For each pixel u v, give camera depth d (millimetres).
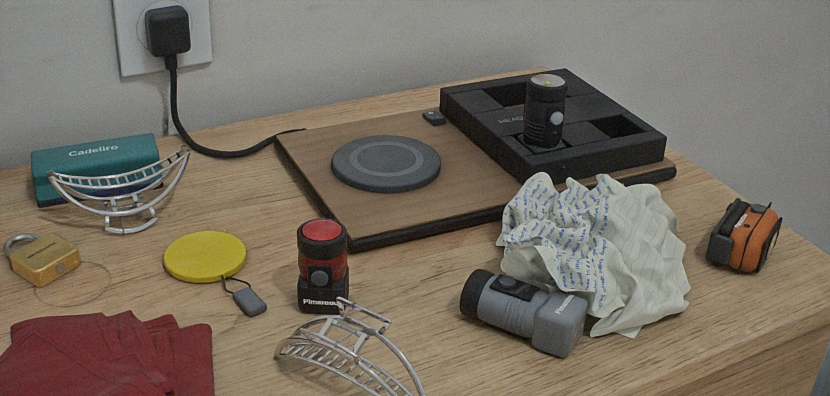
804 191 1386
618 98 1098
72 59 773
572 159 730
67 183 661
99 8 762
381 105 893
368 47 906
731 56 1157
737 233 651
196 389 522
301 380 556
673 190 768
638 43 1070
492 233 703
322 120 861
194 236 675
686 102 1158
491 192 724
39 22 743
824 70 1265
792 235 712
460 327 605
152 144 744
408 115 838
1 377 520
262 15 838
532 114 727
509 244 622
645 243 634
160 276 643
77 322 576
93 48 777
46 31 750
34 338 555
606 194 653
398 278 650
